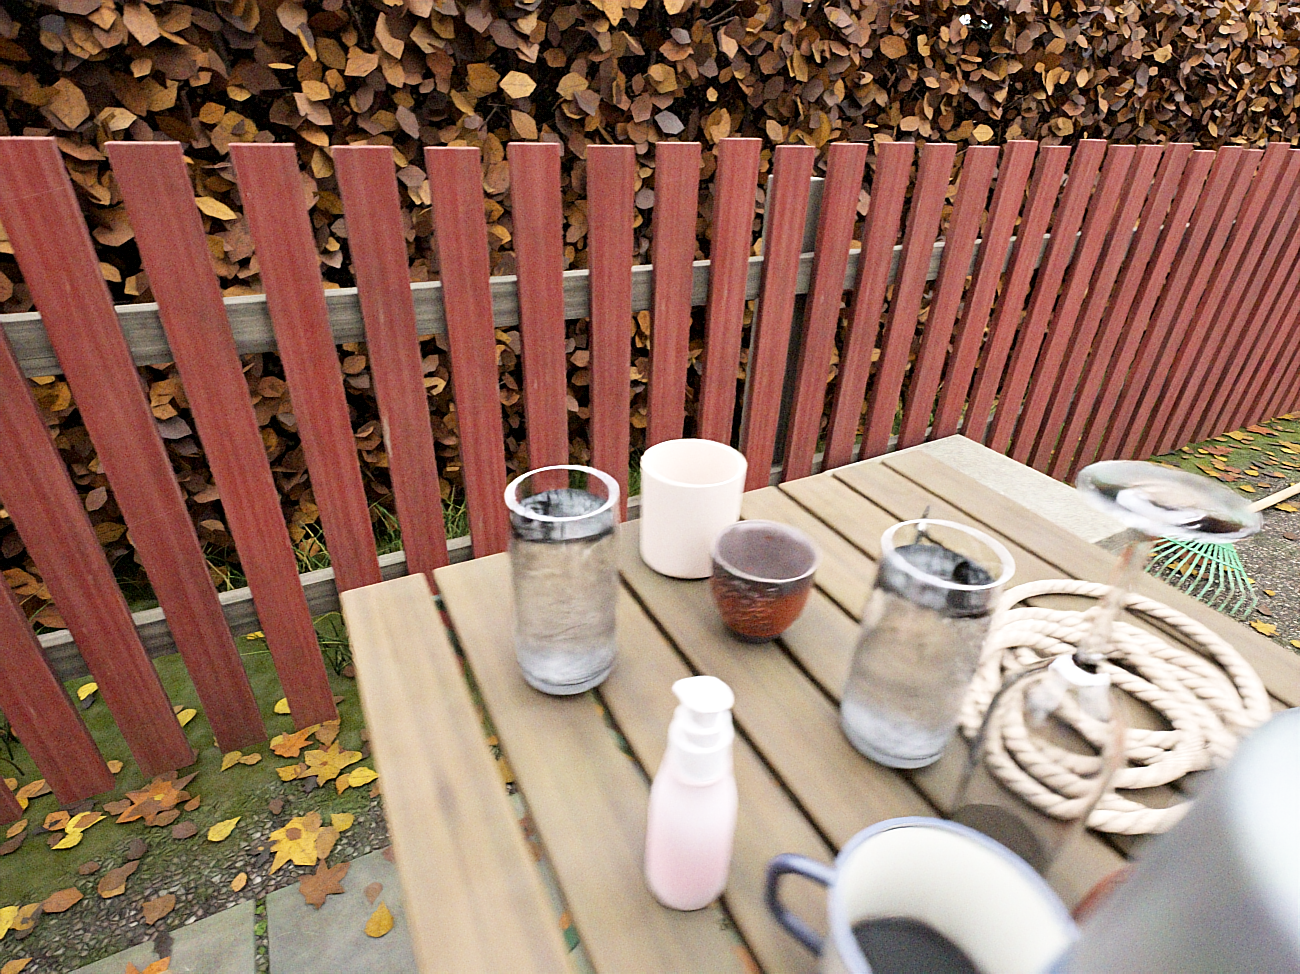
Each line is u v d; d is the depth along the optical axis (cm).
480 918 32.5
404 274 95.8
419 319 101.6
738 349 129.1
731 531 50.3
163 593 100.6
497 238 157.5
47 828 111.3
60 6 107.6
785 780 40.0
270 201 84.7
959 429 177.1
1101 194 157.4
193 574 101.3
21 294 124.7
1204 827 9.8
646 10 173.2
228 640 108.6
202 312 86.8
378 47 135.6
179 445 146.0
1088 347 183.6
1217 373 226.0
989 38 225.3
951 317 152.7
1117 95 228.8
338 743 127.1
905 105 202.2
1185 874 9.9
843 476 72.1
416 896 33.3
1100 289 174.0
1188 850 10.0
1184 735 41.1
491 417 112.0
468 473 114.8
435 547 118.4
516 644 48.5
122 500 92.4
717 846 31.1
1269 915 8.4
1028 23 214.0
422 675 45.6
